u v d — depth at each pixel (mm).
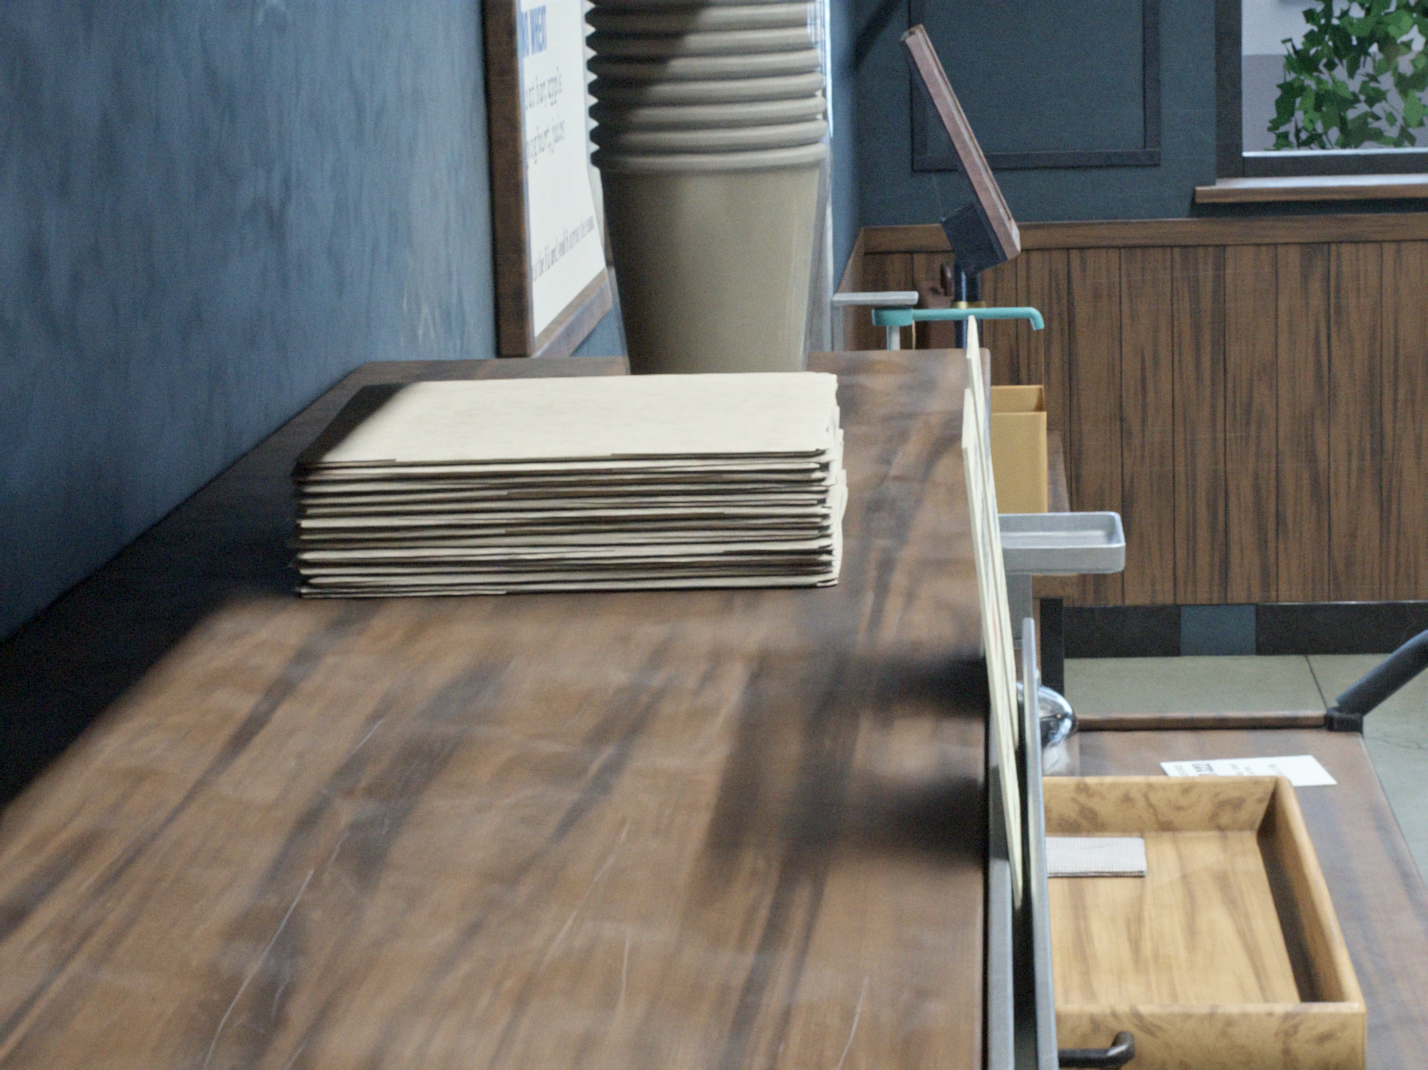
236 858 682
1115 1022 1748
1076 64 6365
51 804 728
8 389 901
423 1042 570
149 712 807
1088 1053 1720
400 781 737
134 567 983
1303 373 6434
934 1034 566
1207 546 6507
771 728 773
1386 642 6511
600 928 629
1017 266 6438
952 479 1082
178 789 737
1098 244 6415
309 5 1305
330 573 928
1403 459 6449
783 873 660
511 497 924
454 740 771
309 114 1301
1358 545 6484
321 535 927
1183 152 6380
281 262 1246
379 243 1444
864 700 796
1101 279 6431
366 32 1422
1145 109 6365
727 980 597
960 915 630
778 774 733
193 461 1105
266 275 1220
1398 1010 1870
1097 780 2189
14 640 891
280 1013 587
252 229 1199
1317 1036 1741
